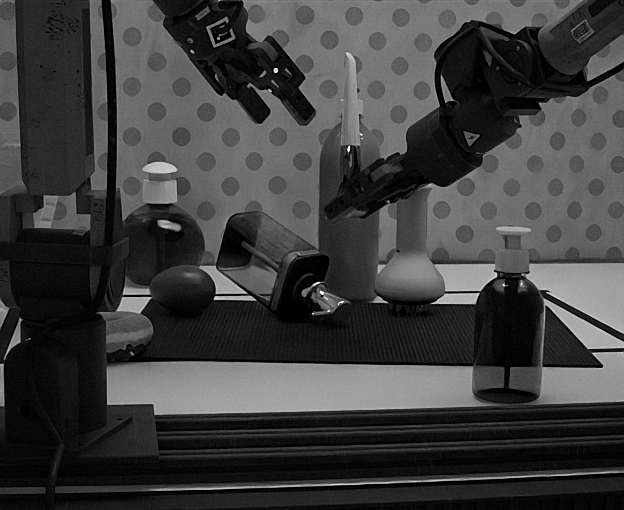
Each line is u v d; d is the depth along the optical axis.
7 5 1.806
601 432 0.997
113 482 0.890
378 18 1.886
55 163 0.878
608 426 0.997
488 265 1.944
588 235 2.010
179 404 1.113
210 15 1.198
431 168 1.276
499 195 1.960
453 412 1.028
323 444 0.965
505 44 1.198
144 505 0.862
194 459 0.897
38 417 0.850
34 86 0.866
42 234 0.904
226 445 0.949
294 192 1.919
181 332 1.399
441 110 1.262
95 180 1.850
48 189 0.883
